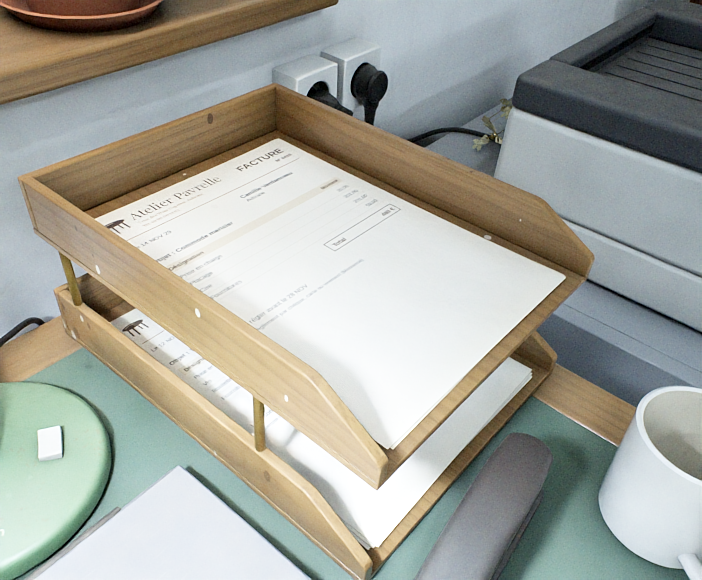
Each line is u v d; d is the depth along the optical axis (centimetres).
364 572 41.1
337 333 43.3
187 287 39.5
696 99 73.2
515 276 48.9
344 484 46.7
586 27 129.9
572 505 47.6
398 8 82.5
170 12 57.4
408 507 45.6
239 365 39.1
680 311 69.1
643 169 64.5
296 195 55.7
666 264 67.8
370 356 41.8
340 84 75.5
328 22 74.1
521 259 50.5
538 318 45.8
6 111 51.8
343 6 74.8
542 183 72.3
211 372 53.9
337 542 41.6
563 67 70.0
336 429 35.1
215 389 52.6
